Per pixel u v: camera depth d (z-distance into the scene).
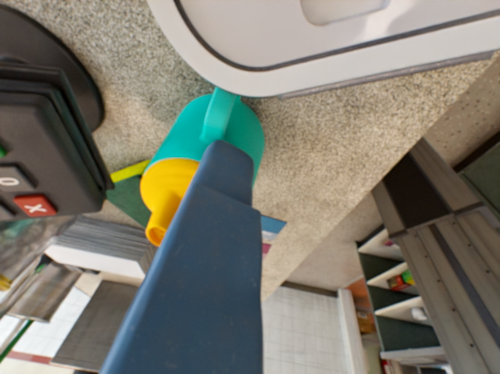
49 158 0.105
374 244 1.730
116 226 0.337
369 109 0.155
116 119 0.191
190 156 0.099
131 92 0.170
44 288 0.477
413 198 0.588
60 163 0.109
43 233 0.216
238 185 0.077
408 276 1.359
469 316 0.395
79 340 0.508
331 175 0.207
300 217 0.264
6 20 0.136
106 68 0.158
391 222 0.608
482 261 0.413
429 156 0.610
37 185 0.115
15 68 0.096
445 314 0.423
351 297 2.777
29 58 0.149
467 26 0.064
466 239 0.450
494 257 0.405
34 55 0.148
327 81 0.080
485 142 1.086
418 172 0.613
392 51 0.071
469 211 0.468
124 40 0.142
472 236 0.447
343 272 2.458
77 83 0.162
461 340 0.388
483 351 0.361
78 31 0.142
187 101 0.169
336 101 0.154
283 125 0.174
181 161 0.097
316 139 0.180
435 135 1.098
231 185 0.074
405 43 0.069
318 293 2.862
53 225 0.225
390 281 1.492
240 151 0.097
